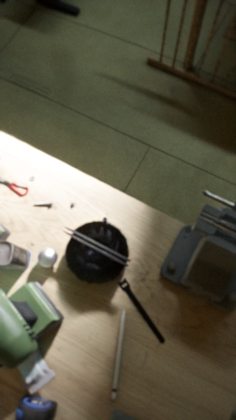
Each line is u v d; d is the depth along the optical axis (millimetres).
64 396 589
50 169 716
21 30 1977
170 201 1615
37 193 702
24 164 723
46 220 684
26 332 413
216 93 1766
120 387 588
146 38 1897
